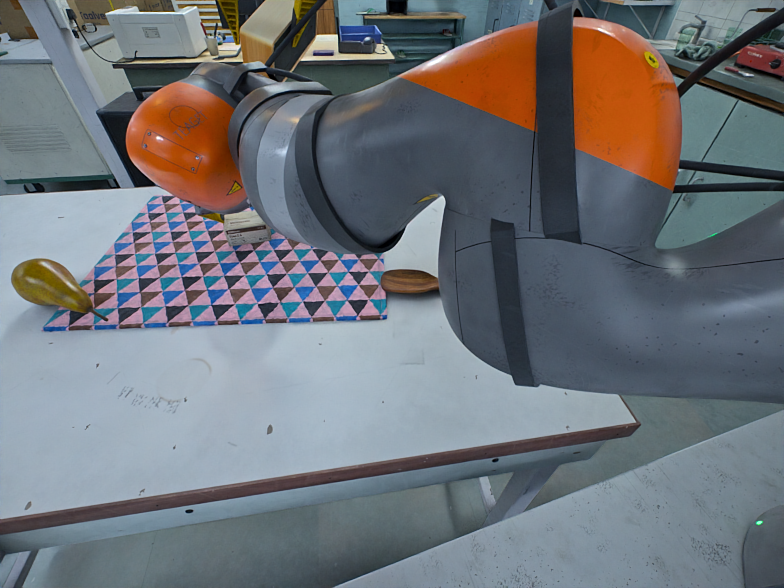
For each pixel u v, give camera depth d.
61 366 0.518
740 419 1.304
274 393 0.492
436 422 0.465
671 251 0.227
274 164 0.290
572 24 0.184
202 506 0.458
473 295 0.231
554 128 0.182
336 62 1.930
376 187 0.266
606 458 1.197
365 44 2.000
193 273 0.660
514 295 0.212
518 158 0.194
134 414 0.467
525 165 0.193
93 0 2.591
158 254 0.699
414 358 0.537
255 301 0.611
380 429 0.457
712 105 1.521
